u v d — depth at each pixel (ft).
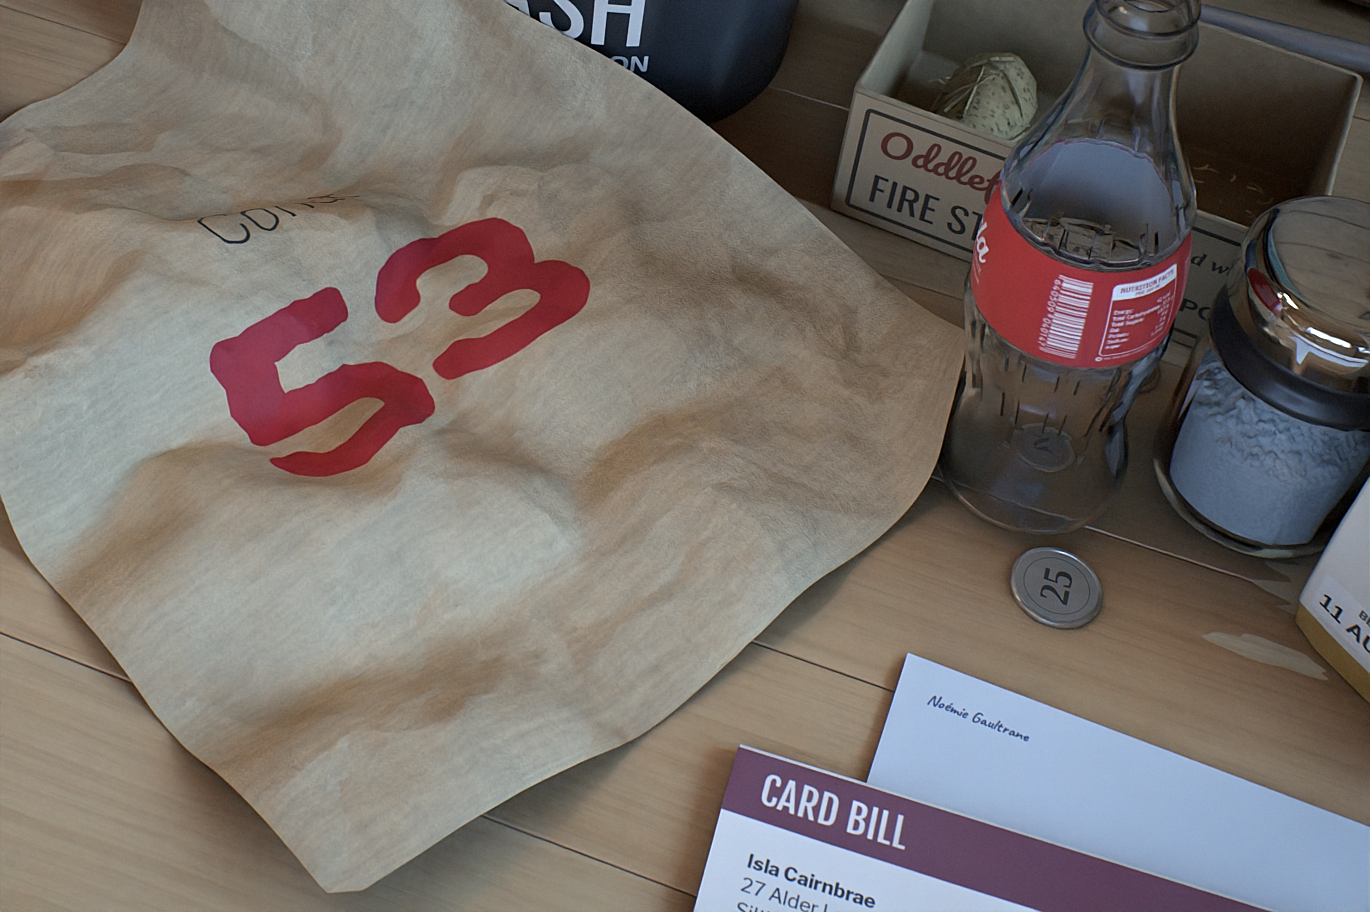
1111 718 1.583
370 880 1.366
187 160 1.943
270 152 1.977
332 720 1.484
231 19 1.994
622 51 1.946
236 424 1.715
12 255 1.806
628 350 1.778
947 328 1.788
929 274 1.936
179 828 1.456
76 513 1.635
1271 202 2.036
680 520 1.653
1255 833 1.511
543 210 1.904
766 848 1.461
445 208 1.939
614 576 1.632
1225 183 2.053
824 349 1.813
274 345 1.728
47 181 1.873
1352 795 1.548
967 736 1.555
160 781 1.482
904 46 2.050
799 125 2.084
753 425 1.753
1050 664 1.616
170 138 1.976
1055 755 1.548
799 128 2.081
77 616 1.581
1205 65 2.020
